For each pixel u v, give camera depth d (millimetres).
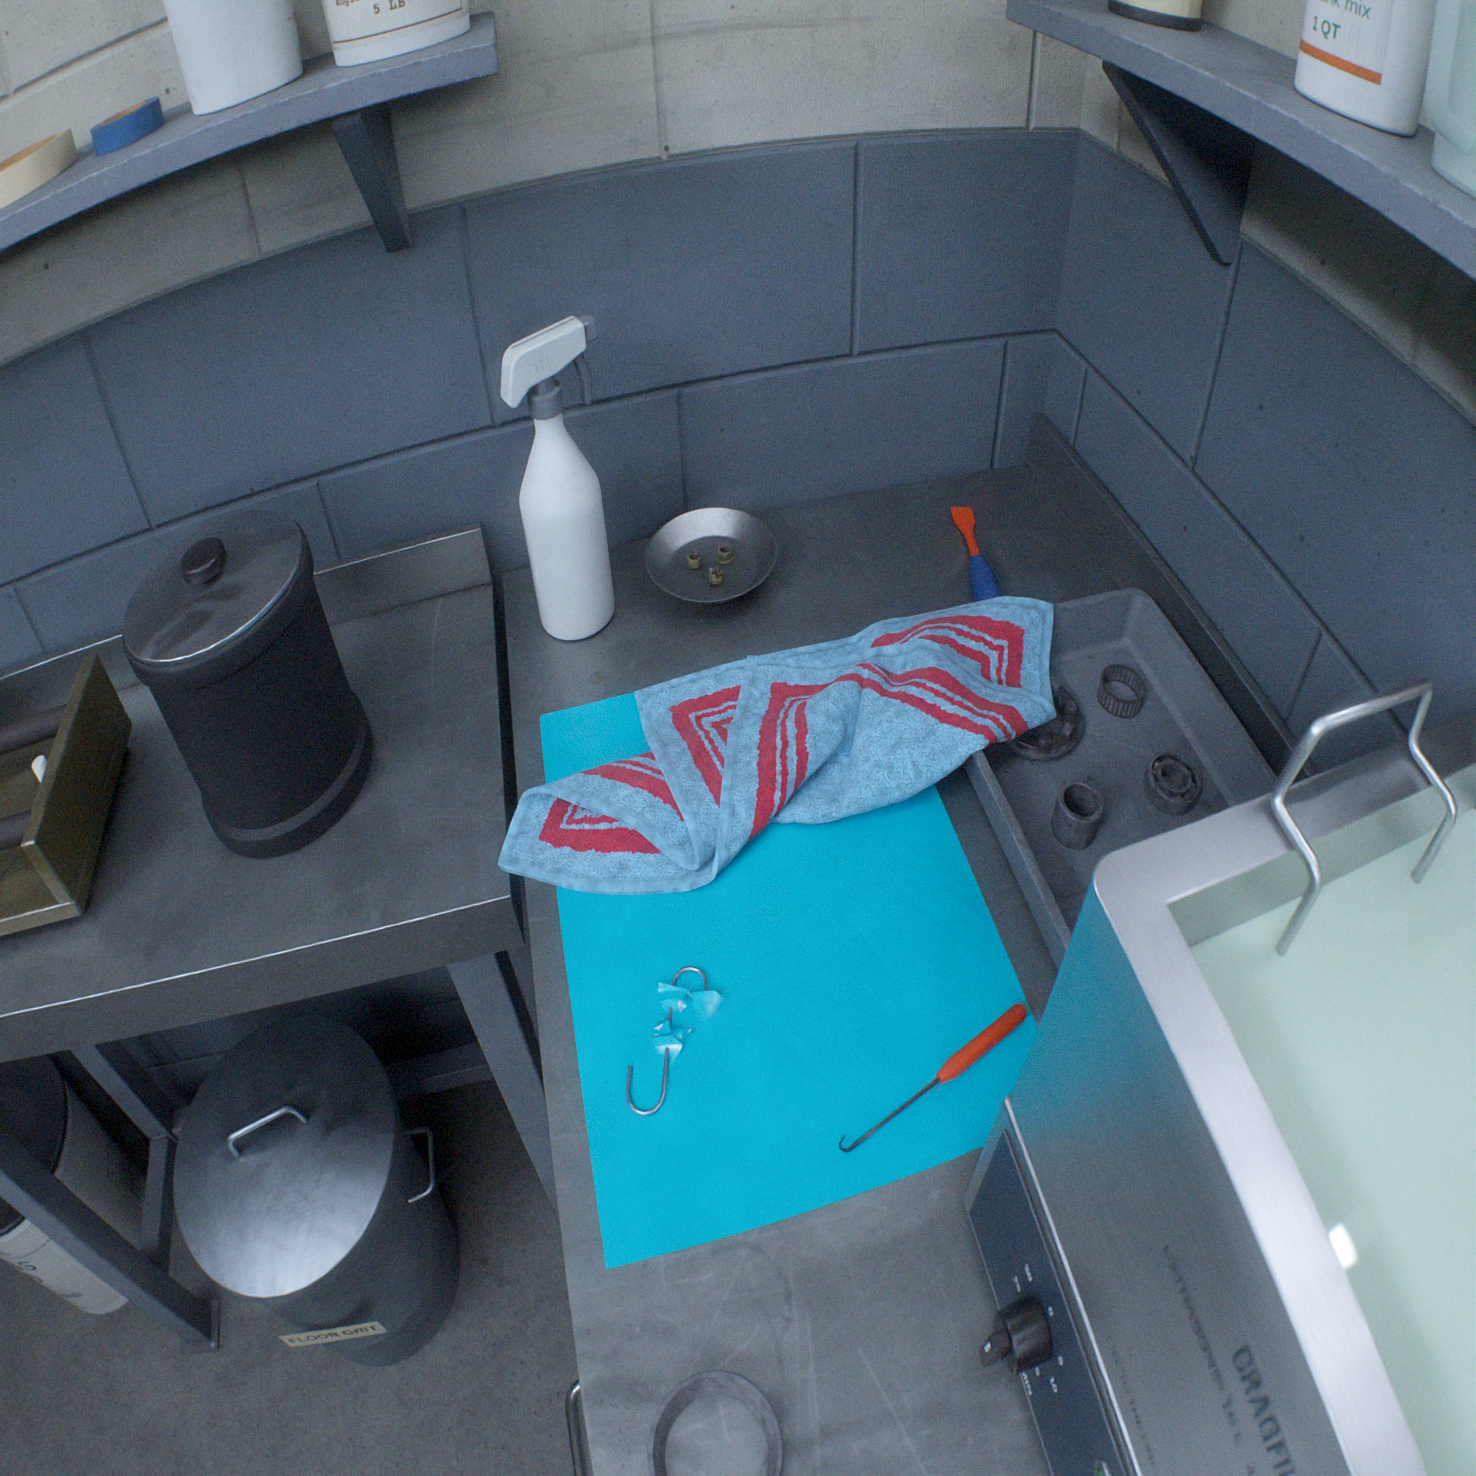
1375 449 555
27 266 645
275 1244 973
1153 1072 291
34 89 561
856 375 961
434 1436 1191
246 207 693
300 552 680
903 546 963
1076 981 343
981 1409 462
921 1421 461
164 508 833
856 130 797
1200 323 728
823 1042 618
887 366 963
